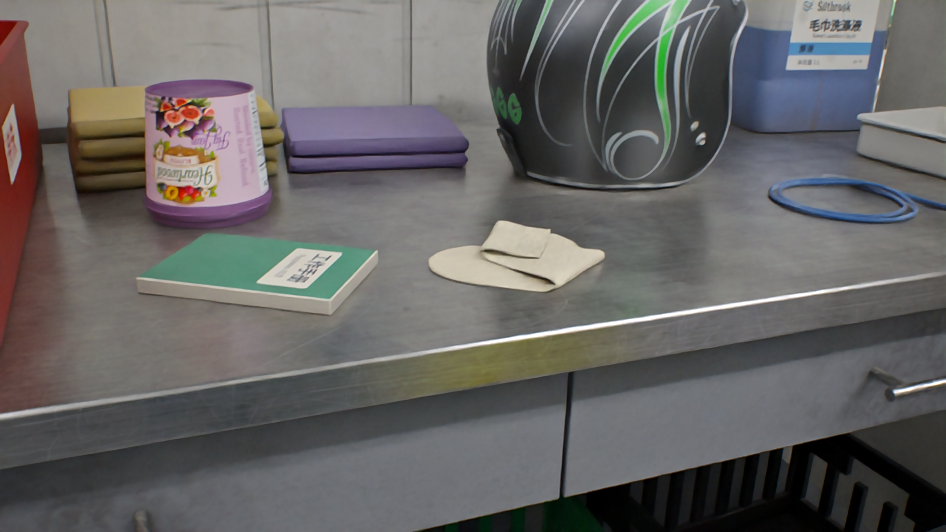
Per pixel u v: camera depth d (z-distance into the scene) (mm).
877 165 1060
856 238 799
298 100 1163
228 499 573
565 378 644
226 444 559
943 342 794
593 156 892
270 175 928
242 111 760
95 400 494
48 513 530
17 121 758
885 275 713
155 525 560
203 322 592
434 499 638
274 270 650
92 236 743
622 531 1135
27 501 523
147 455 541
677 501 1278
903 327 766
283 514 593
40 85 1043
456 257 716
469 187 917
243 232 764
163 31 1072
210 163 751
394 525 632
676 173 929
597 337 611
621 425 681
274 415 538
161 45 1077
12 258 629
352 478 604
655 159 902
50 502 528
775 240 787
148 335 571
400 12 1173
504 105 921
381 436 601
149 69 1081
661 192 921
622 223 820
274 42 1126
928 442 1507
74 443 496
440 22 1198
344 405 554
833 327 732
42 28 1023
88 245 722
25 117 825
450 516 649
